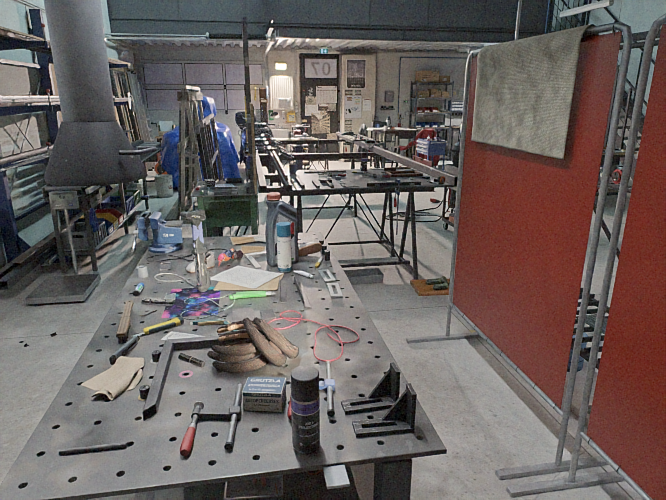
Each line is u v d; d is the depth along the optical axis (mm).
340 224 6637
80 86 1441
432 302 4126
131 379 1424
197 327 1788
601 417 1967
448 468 2285
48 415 1295
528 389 2902
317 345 1659
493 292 2795
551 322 2265
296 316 1878
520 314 2524
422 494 2136
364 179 4689
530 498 2115
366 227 6486
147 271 2294
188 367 1524
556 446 2429
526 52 2275
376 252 5447
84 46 1419
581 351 2551
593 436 2020
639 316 1746
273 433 1226
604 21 10663
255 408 1310
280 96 12322
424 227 6488
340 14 10232
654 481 1717
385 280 4618
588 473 2255
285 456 1148
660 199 1632
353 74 12233
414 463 2316
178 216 5764
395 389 1311
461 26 10730
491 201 2764
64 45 1405
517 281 2536
